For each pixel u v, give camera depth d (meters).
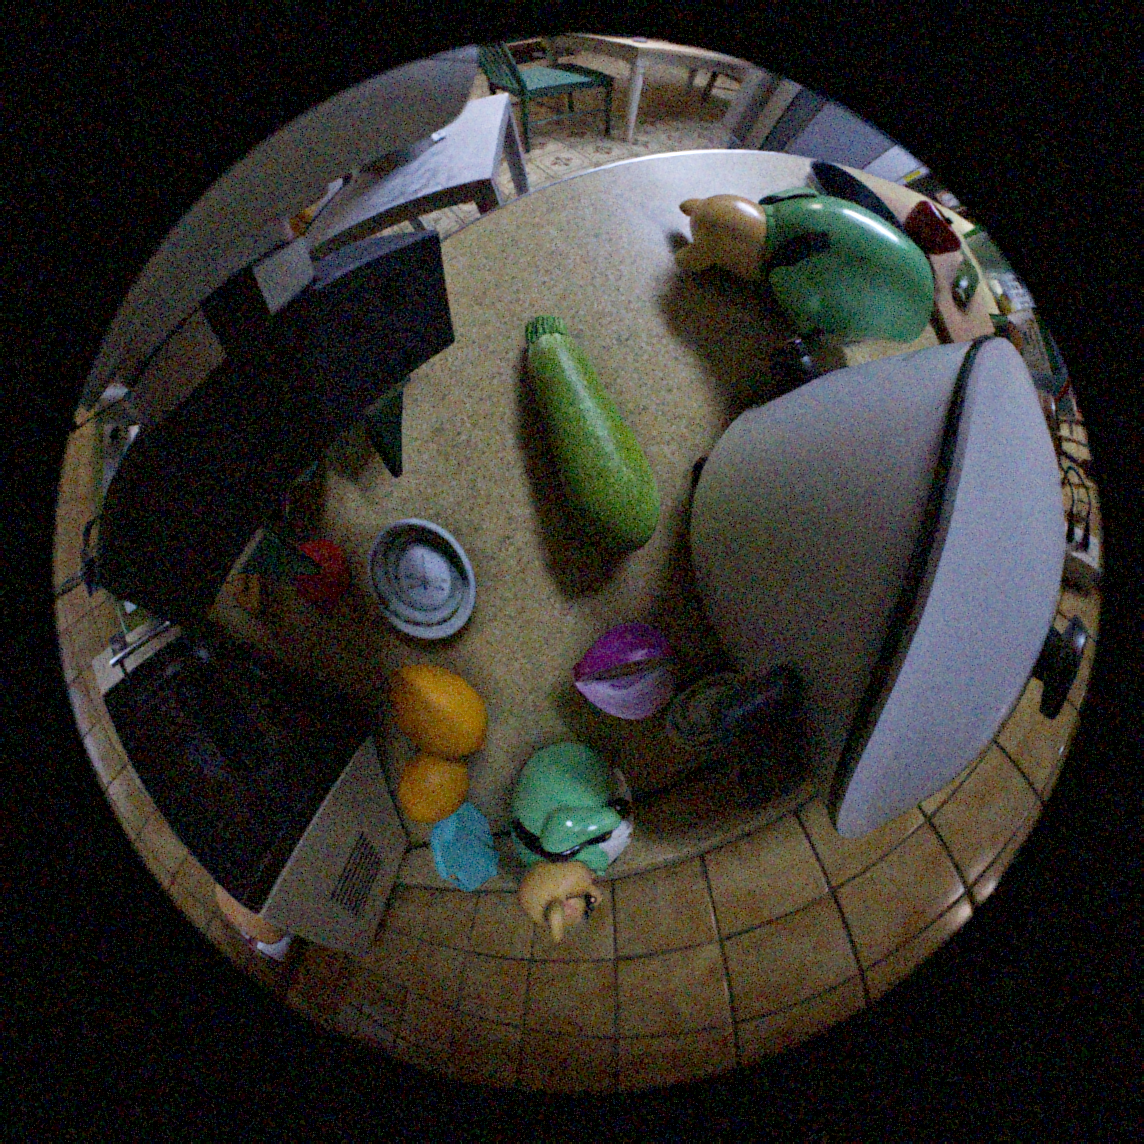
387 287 0.058
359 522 0.233
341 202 0.196
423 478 0.222
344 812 0.210
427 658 0.268
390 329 0.071
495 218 0.155
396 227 0.743
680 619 0.251
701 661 0.263
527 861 0.191
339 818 0.198
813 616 0.080
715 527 0.161
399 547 0.228
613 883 0.246
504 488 0.224
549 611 0.251
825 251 0.084
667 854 0.239
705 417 0.206
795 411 0.110
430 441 0.214
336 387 0.067
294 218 0.376
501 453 0.217
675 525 0.230
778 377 0.149
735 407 0.202
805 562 0.085
